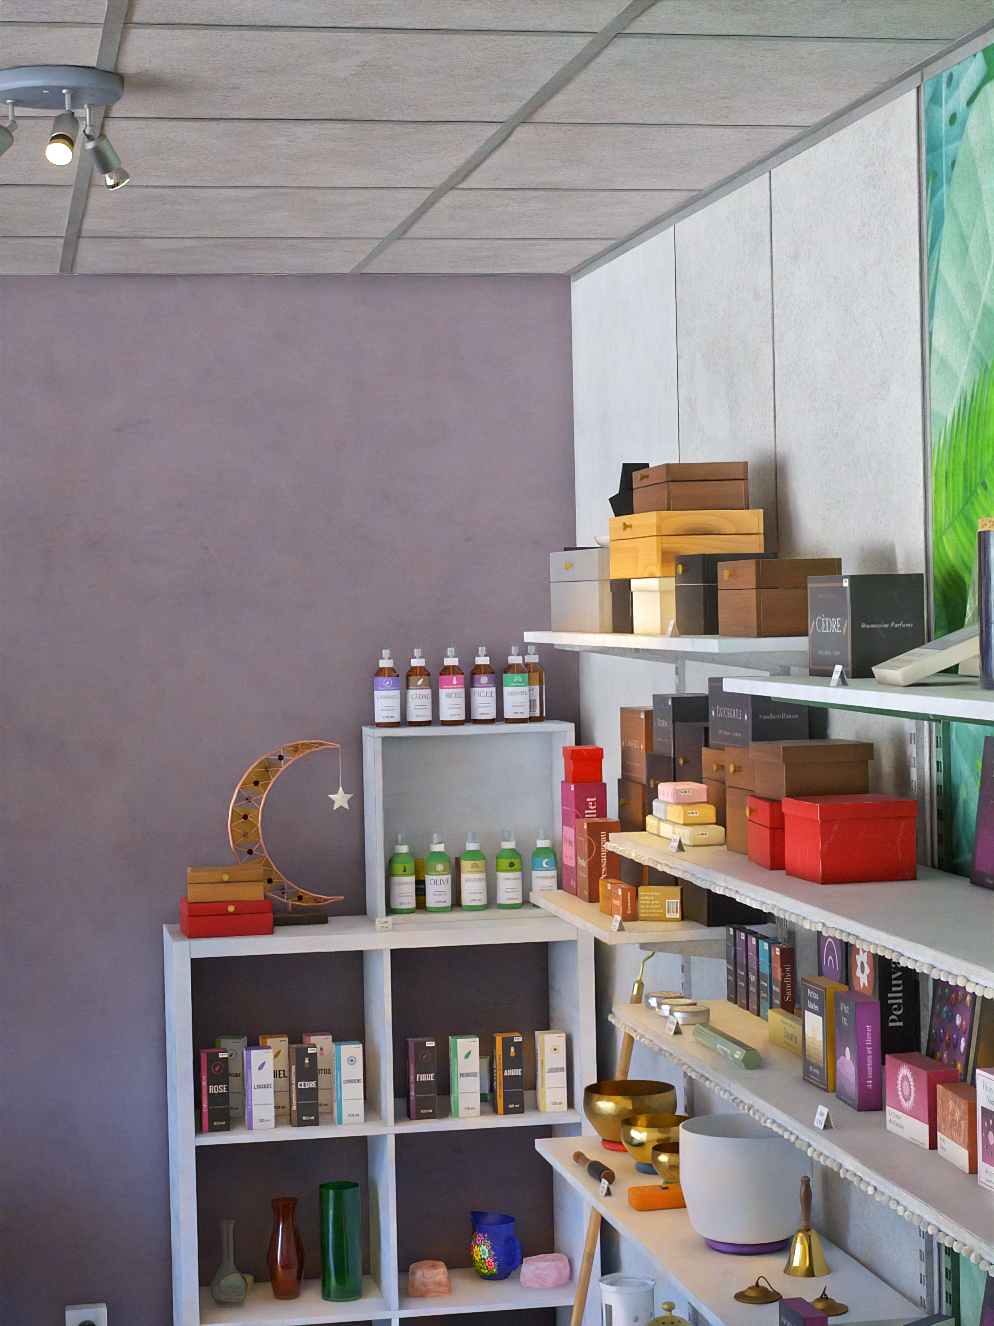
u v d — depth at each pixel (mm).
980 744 3341
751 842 3621
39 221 4682
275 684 5514
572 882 4680
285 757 5429
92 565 5438
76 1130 5453
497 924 5338
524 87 3558
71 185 4282
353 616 5543
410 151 4040
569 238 5057
